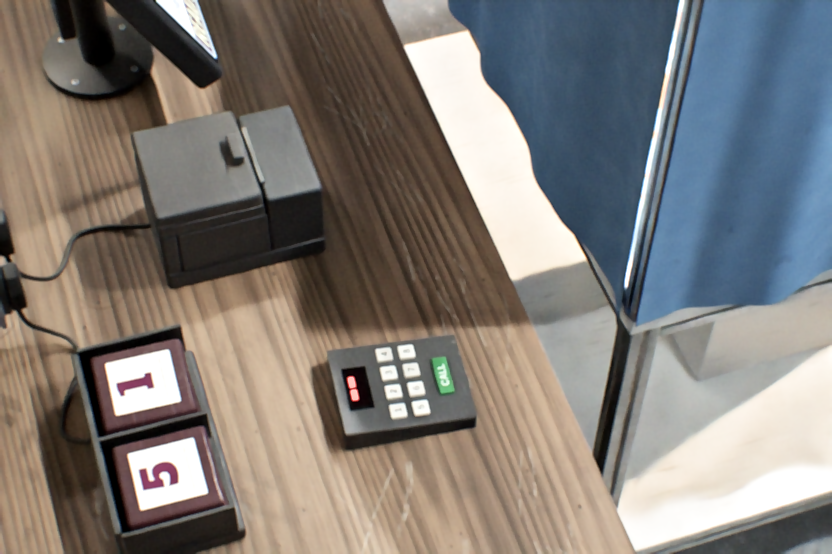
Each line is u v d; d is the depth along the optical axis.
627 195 1.777
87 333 1.859
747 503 2.517
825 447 2.582
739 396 2.639
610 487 2.275
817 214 1.803
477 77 3.075
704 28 1.495
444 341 1.829
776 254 1.828
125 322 1.869
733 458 2.566
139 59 2.114
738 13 1.491
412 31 3.478
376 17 2.186
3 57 2.129
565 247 2.824
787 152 1.682
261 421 1.789
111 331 1.861
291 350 1.848
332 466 1.755
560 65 1.828
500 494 1.737
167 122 2.062
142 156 1.843
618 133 1.753
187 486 1.657
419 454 1.766
